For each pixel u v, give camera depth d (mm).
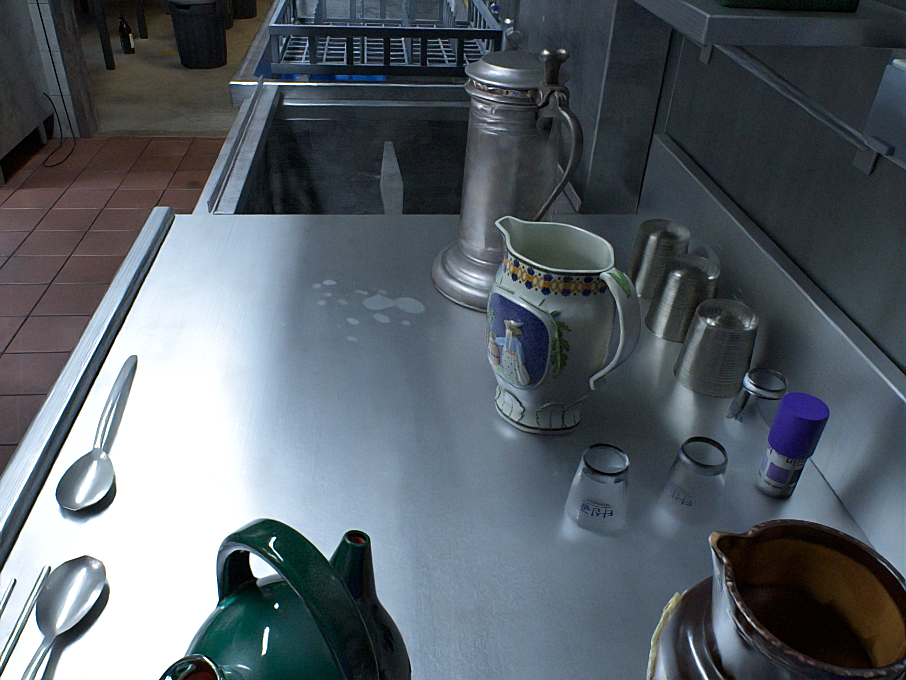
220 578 399
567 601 532
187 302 846
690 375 739
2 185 3174
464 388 733
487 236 834
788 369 698
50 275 2565
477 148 796
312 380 735
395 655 392
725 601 365
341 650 334
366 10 2584
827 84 668
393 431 677
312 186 1664
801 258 713
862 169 616
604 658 496
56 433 641
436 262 906
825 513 612
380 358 770
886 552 567
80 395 690
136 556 551
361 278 906
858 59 625
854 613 398
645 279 880
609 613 525
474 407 709
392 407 705
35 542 558
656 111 1069
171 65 4836
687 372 741
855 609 397
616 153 1094
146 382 722
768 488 622
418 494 613
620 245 1006
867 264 618
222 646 371
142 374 733
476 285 855
